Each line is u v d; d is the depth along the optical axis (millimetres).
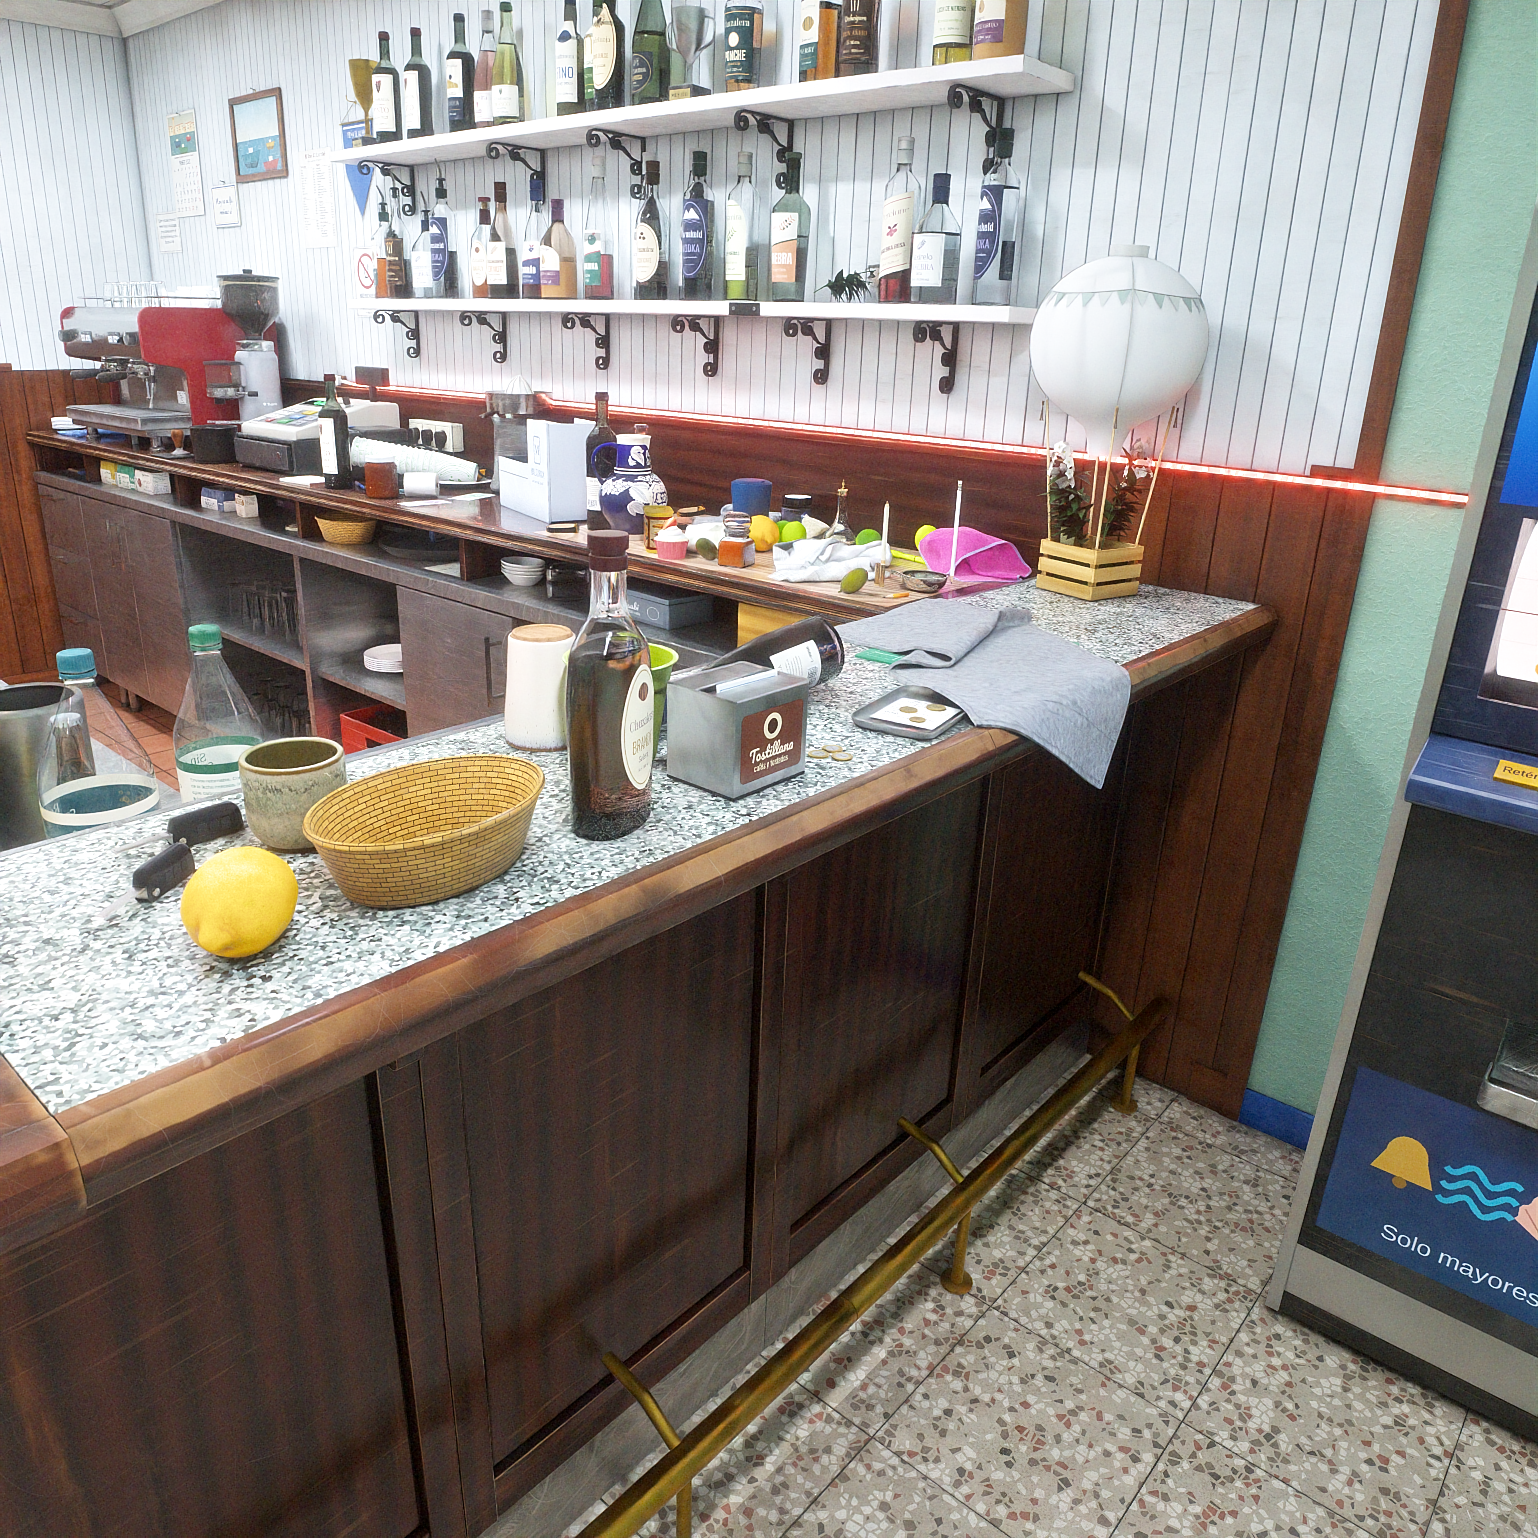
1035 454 2274
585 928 900
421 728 2996
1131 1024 2296
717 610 2566
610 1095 1336
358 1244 1103
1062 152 2100
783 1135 1638
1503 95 1646
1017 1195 2125
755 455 2738
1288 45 1814
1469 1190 1605
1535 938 1472
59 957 803
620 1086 1346
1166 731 2252
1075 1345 1804
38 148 4200
